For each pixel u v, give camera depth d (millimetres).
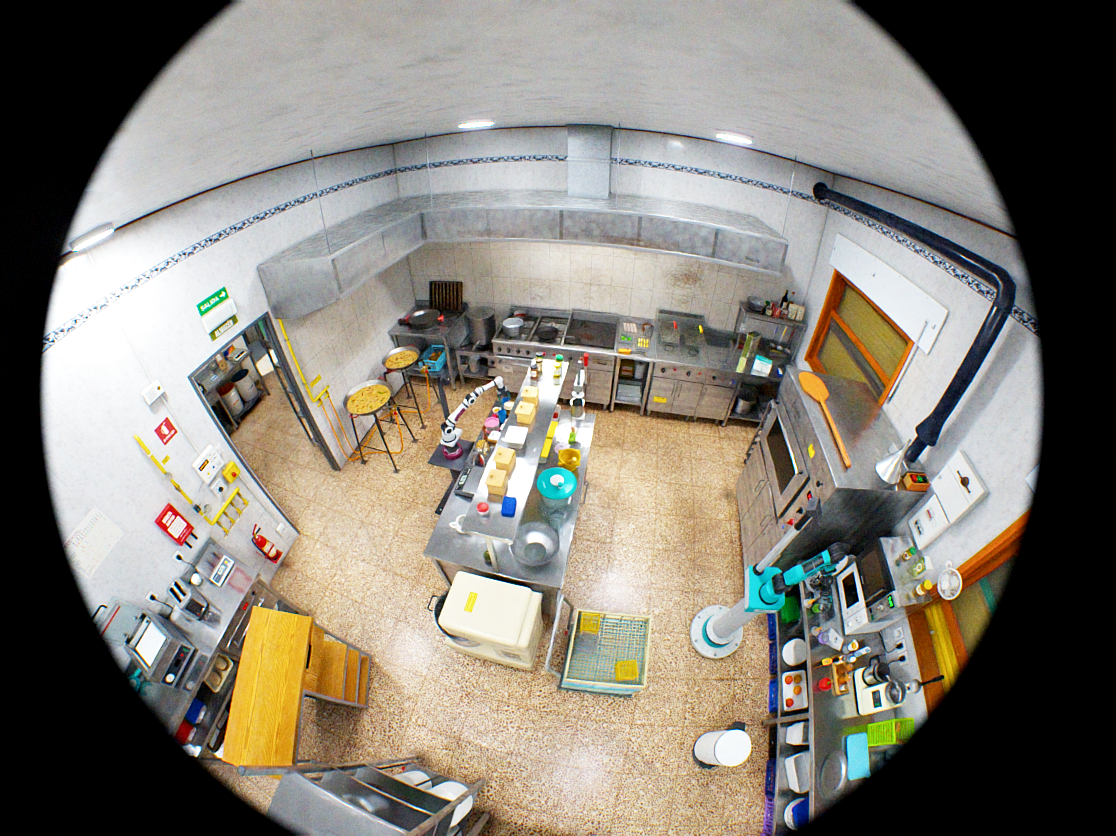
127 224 1078
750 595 1814
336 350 3526
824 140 874
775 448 2749
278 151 1186
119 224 962
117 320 1169
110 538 1114
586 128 2773
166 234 1381
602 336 4209
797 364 3798
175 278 1545
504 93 932
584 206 2843
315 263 2149
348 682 1863
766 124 957
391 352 4164
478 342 4575
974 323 1122
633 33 333
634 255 3935
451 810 881
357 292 3701
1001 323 851
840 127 578
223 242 1876
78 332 919
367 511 3387
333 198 2936
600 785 1513
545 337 4190
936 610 1144
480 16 279
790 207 3035
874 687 1079
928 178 675
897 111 292
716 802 1276
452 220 3086
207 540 1933
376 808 733
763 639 2242
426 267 4612
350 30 243
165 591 1468
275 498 3404
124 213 769
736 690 1950
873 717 1025
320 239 2601
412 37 316
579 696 2084
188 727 1042
